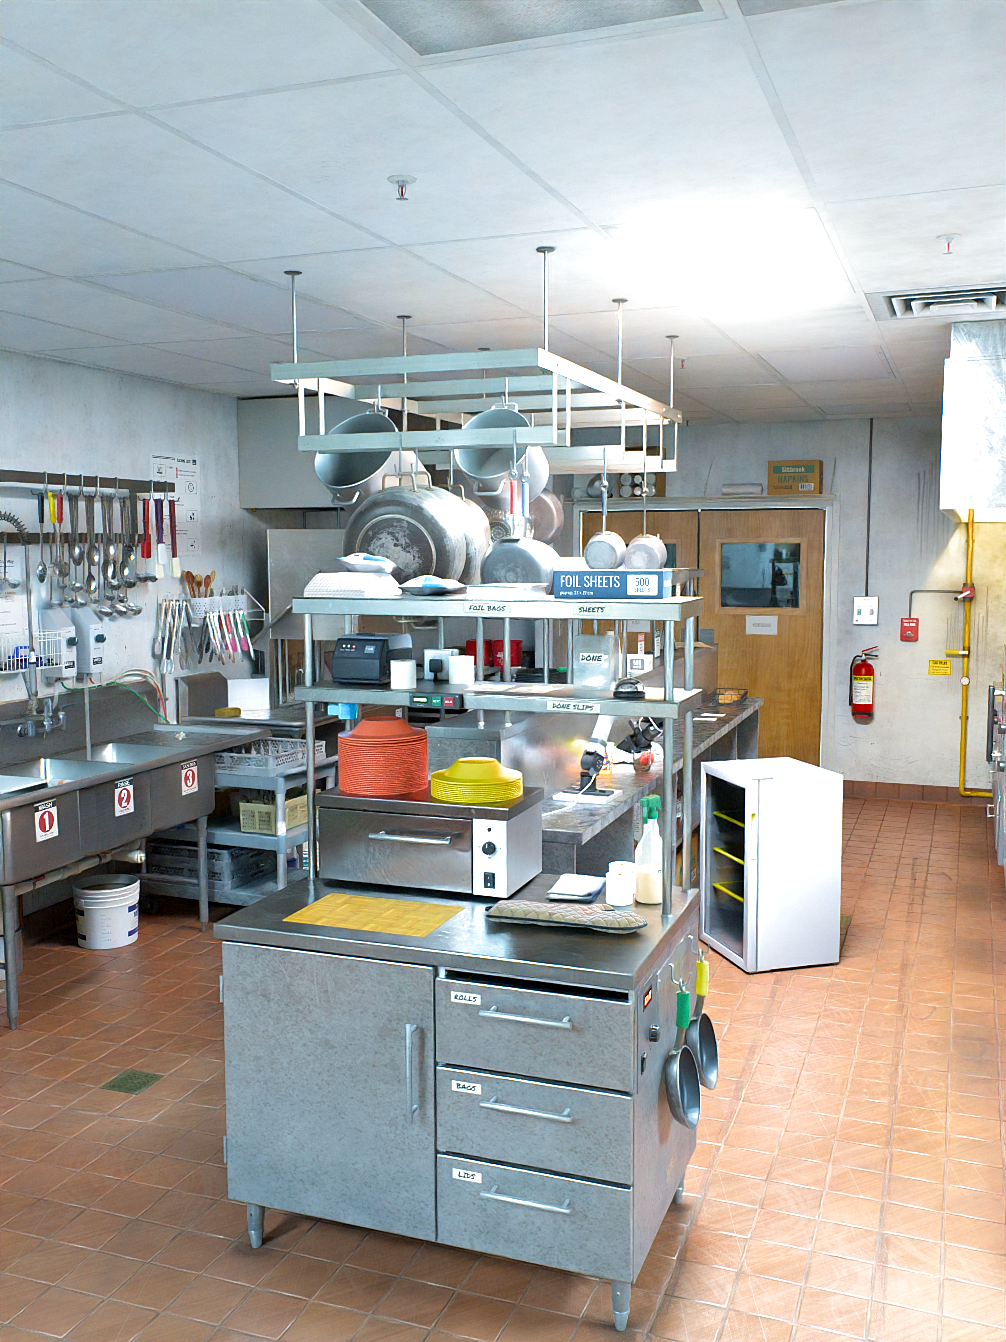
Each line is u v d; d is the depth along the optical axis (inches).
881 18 82.59
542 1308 119.92
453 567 154.62
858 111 100.05
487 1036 115.39
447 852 133.41
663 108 98.93
